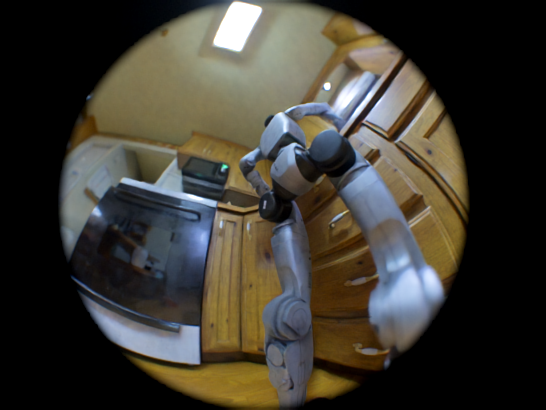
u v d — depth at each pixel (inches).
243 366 10.10
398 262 3.57
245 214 30.87
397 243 3.98
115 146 41.92
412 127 5.52
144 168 77.81
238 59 34.84
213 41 24.66
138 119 46.03
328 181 17.39
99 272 7.15
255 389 4.78
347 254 12.32
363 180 6.18
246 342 12.67
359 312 7.85
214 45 25.92
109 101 25.37
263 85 47.18
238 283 20.10
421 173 5.59
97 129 33.44
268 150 17.09
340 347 6.64
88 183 25.37
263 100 53.97
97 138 33.89
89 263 6.35
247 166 20.30
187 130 62.48
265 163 76.13
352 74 33.03
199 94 46.72
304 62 35.90
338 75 38.43
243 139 72.79
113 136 43.79
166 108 47.72
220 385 4.80
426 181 5.11
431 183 4.62
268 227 25.81
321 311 12.22
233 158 65.46
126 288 9.20
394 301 2.09
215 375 6.70
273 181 13.55
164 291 12.65
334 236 14.22
